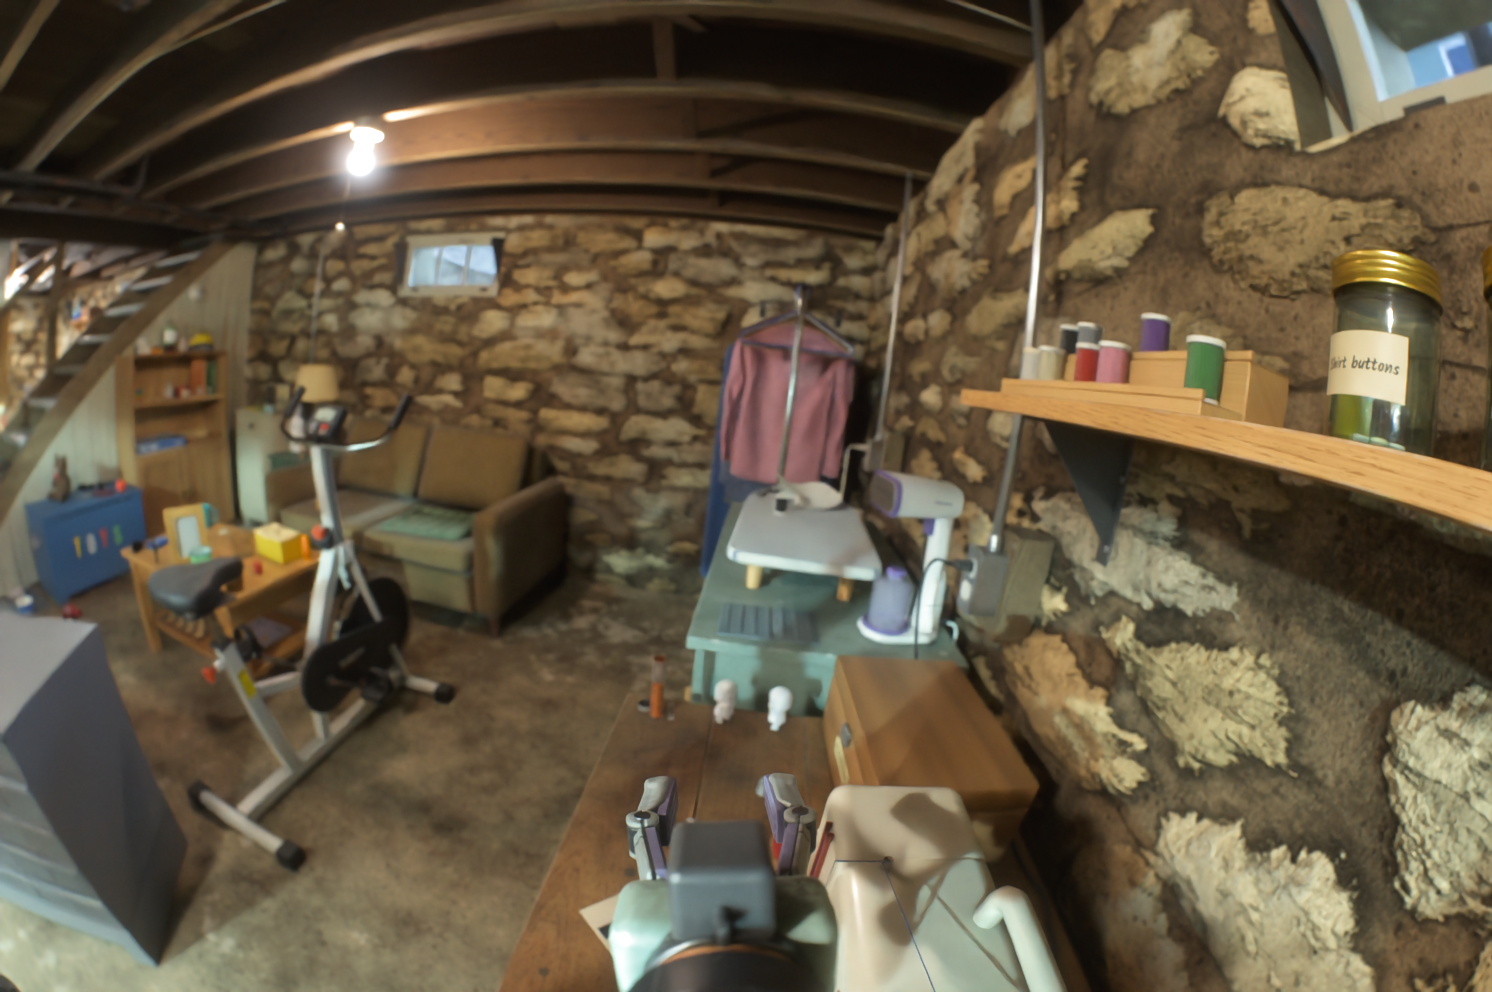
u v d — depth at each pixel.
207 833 0.771
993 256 1.092
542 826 1.273
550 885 0.434
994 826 0.492
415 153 1.677
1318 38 0.198
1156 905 0.332
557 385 2.849
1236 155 0.350
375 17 0.838
